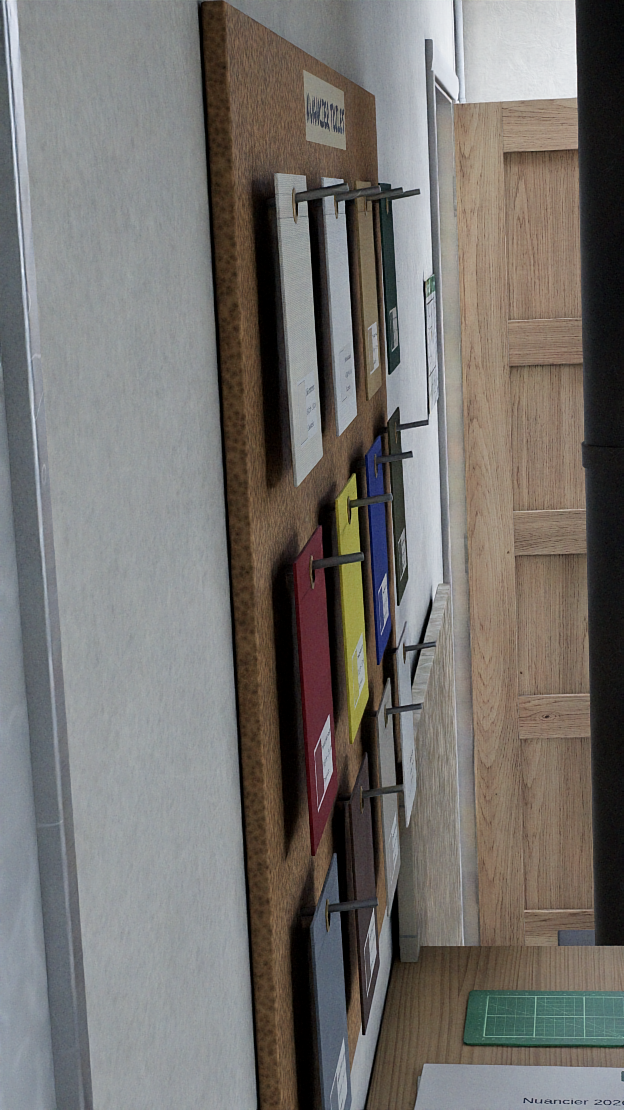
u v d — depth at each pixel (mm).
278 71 1267
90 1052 757
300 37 1521
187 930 963
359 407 1770
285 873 1206
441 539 3400
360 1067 1786
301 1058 1260
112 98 838
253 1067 1160
